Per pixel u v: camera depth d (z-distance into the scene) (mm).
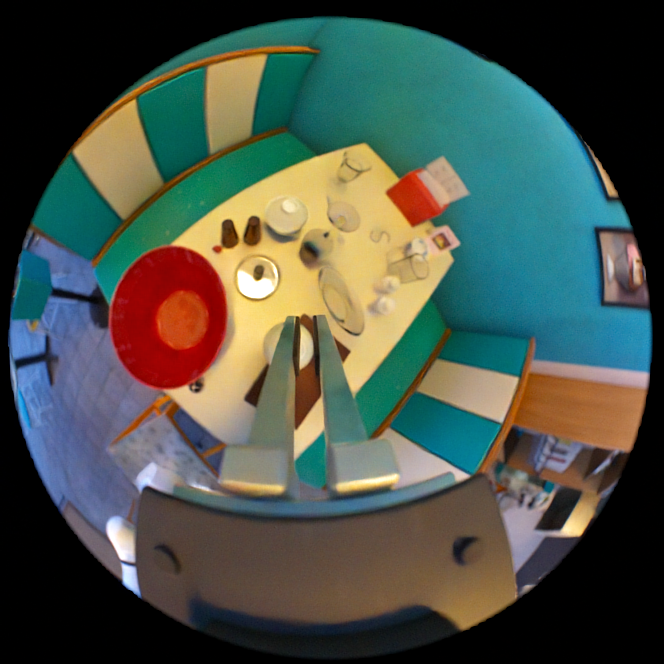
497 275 692
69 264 473
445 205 592
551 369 662
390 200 663
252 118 489
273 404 54
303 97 478
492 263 674
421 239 645
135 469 357
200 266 350
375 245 638
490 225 554
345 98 422
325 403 55
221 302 382
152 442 403
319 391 543
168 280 370
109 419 743
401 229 685
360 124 533
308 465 854
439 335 1161
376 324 650
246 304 492
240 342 490
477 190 483
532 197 312
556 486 888
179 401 424
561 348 546
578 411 389
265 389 59
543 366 712
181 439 449
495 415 631
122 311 271
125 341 280
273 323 523
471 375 866
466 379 873
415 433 861
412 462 752
